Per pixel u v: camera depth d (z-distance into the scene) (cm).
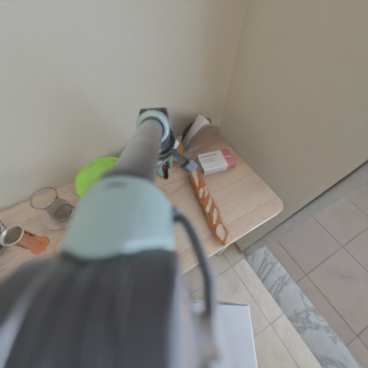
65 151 51.1
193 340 5.2
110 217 7.5
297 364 91.4
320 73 38.5
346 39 32.8
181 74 51.1
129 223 7.5
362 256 116.2
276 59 45.2
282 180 60.9
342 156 41.8
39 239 45.6
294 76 43.3
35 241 44.1
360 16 30.2
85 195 9.3
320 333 97.0
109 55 39.2
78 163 56.4
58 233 49.7
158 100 53.7
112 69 41.5
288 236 123.1
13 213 52.8
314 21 35.6
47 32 32.1
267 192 55.1
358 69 33.2
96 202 8.3
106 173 9.7
